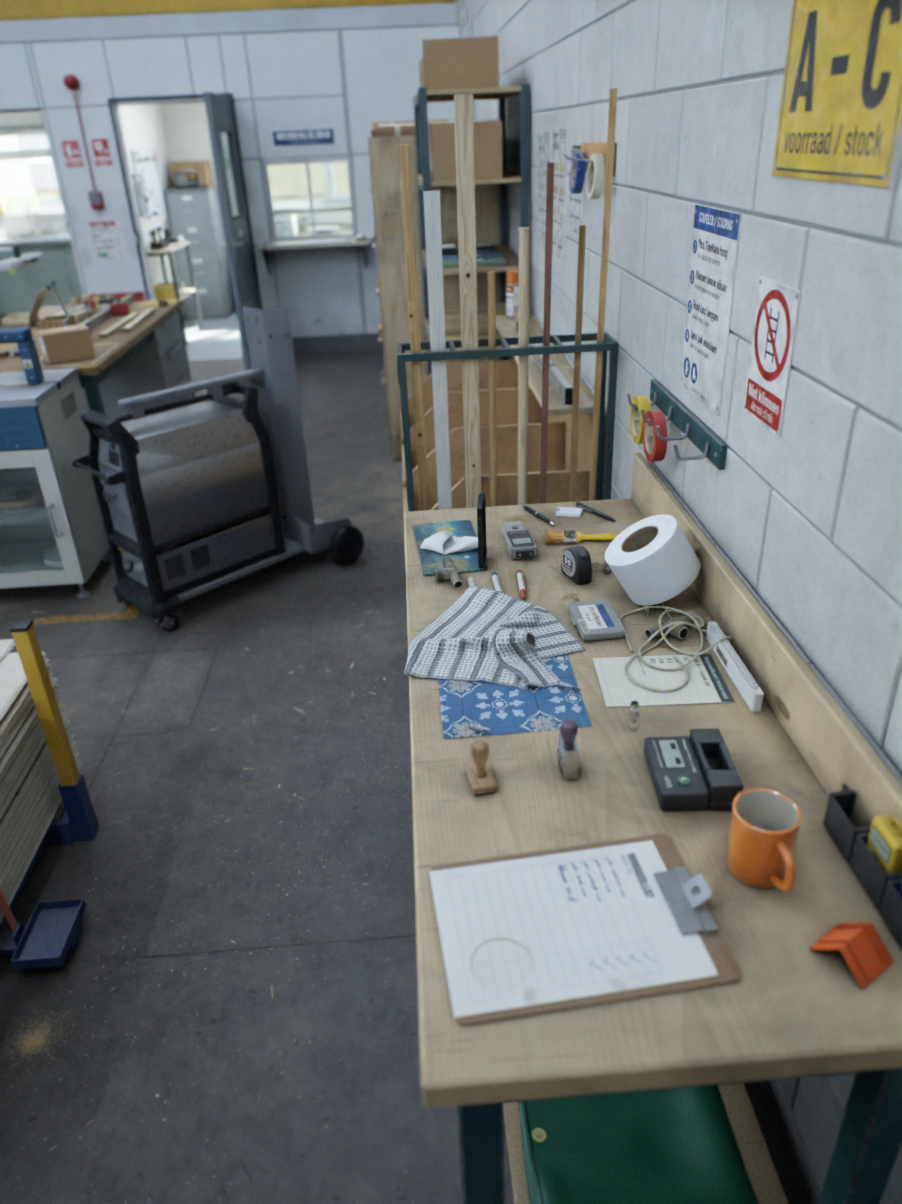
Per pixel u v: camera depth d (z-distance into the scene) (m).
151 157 8.731
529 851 1.136
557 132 3.058
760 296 1.413
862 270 1.101
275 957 2.083
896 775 1.098
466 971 0.973
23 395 3.376
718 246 1.585
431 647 1.580
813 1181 1.432
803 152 1.233
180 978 2.040
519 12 3.796
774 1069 0.883
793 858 1.107
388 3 6.746
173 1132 1.722
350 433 5.757
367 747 2.786
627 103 2.143
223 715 2.973
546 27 3.156
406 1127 1.713
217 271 9.487
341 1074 1.815
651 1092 1.545
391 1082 1.796
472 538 1.959
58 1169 1.667
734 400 1.563
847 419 1.163
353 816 2.506
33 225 9.727
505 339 2.447
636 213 2.125
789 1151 1.527
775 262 1.355
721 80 1.539
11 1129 1.739
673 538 1.615
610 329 2.470
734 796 1.173
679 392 1.878
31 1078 1.834
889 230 1.042
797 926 1.013
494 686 1.475
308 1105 1.760
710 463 1.711
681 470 1.899
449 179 3.697
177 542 3.413
